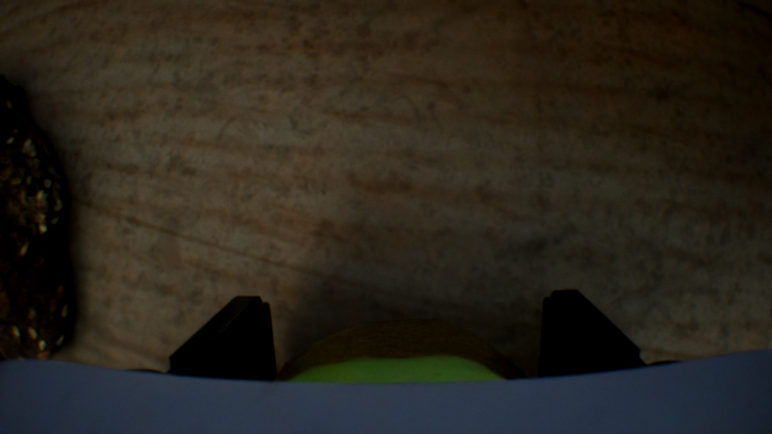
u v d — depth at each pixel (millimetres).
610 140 131
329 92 139
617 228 127
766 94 128
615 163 130
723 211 125
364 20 142
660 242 125
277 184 137
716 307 121
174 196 139
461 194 132
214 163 139
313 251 133
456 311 128
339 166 136
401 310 129
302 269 133
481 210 131
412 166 134
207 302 133
